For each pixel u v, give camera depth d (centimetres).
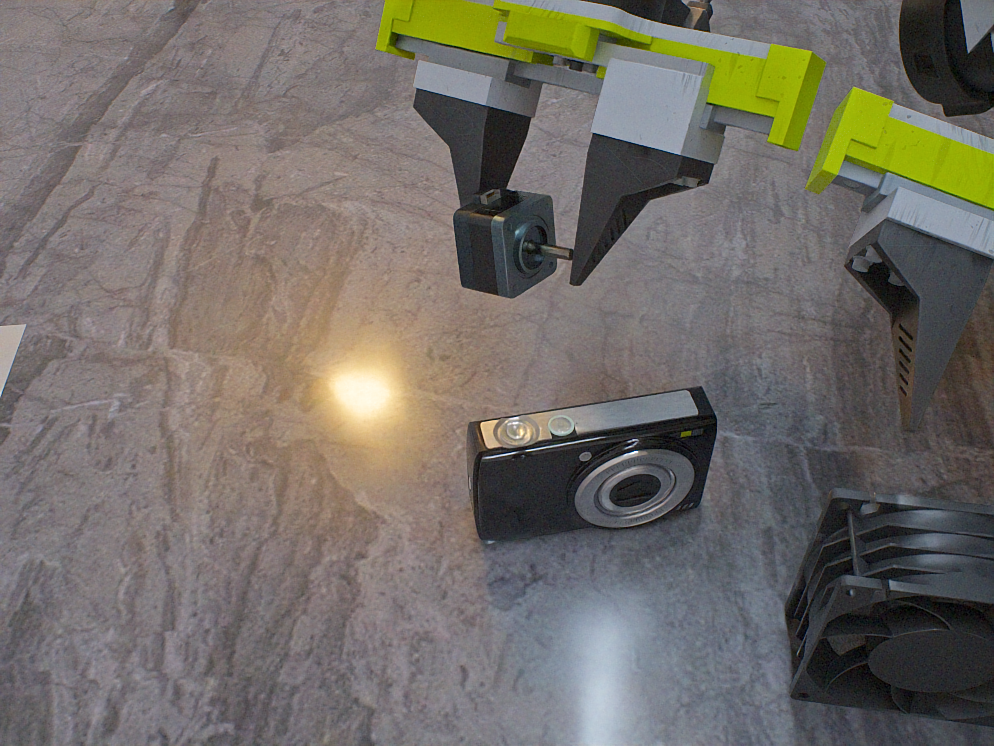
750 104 33.7
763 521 41.0
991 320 49.5
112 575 39.6
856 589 29.8
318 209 57.0
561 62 37.5
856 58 68.7
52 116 64.7
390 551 40.2
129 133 63.1
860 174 33.2
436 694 35.8
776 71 33.0
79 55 70.6
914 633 31.0
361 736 34.7
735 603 38.3
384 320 50.1
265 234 55.4
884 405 45.5
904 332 33.0
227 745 34.5
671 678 36.1
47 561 40.1
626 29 34.7
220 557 40.1
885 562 31.1
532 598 38.6
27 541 40.8
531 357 48.1
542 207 39.3
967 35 36.8
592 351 48.3
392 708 35.4
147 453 44.1
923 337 31.7
